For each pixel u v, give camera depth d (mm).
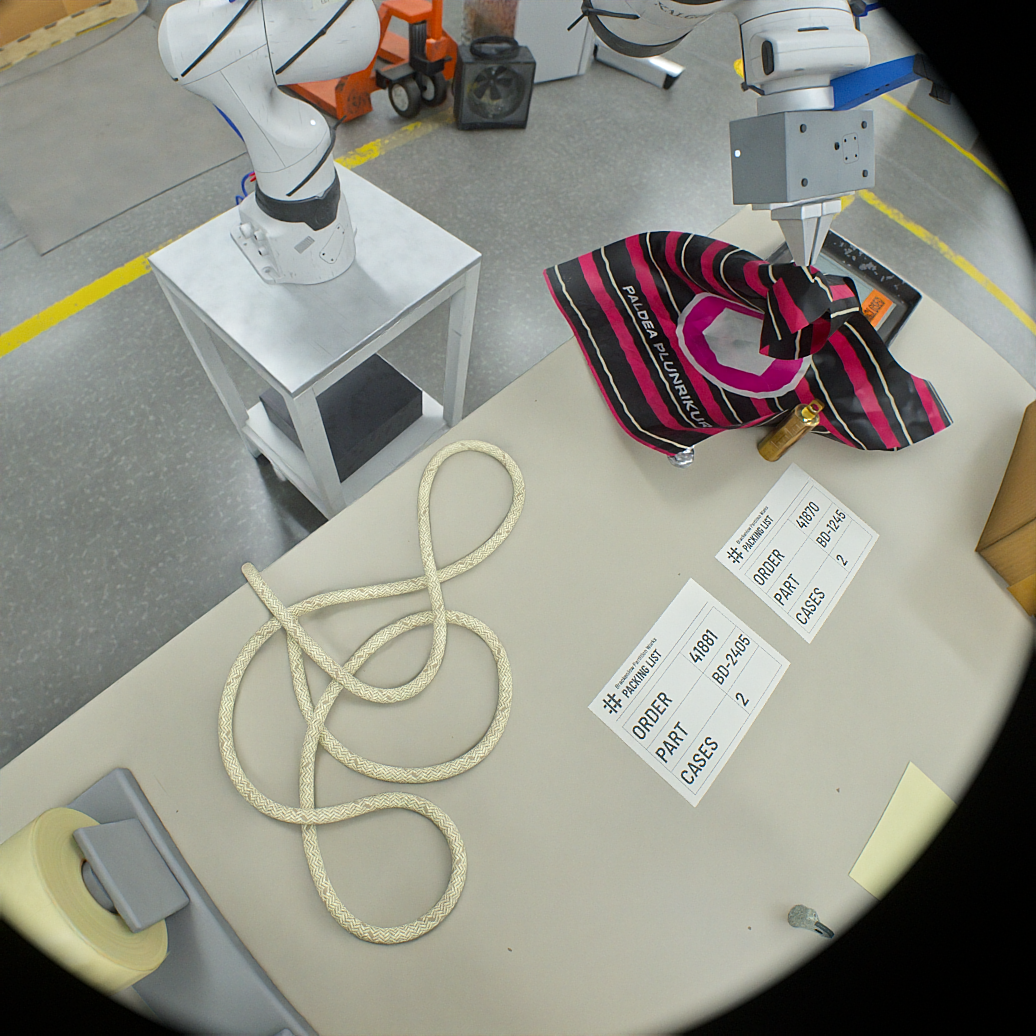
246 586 467
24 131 2266
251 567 470
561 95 2495
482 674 436
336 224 805
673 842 376
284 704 421
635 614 461
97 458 1492
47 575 1323
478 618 458
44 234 1951
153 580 1327
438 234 910
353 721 417
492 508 507
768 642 449
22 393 1597
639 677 435
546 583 473
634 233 1997
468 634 451
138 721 410
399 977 332
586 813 387
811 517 507
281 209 743
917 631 451
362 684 416
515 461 532
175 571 1340
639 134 2346
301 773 386
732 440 549
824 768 398
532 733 415
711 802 389
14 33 2501
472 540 491
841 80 337
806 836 373
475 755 397
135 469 1477
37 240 1935
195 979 306
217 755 401
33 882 238
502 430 549
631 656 443
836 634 452
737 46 2929
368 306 827
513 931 348
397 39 2612
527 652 445
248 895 355
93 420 1553
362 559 481
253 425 1297
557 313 1787
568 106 2444
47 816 285
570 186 2128
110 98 2390
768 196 384
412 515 502
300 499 1444
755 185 390
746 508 512
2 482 1447
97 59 2572
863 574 479
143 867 314
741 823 381
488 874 366
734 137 391
